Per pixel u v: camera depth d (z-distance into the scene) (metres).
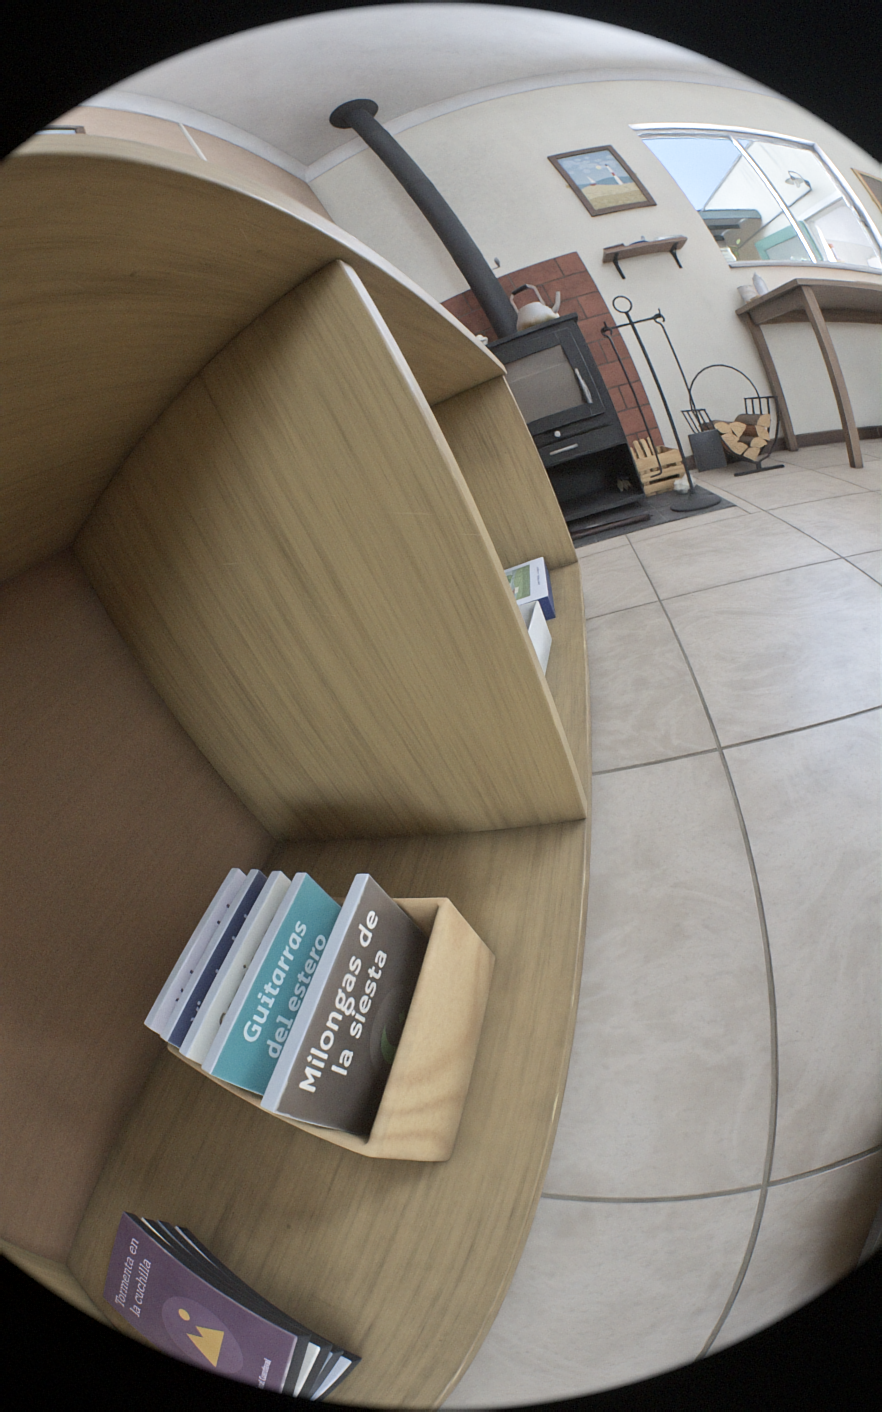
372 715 0.351
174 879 0.391
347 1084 0.163
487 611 0.271
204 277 0.114
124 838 0.351
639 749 0.500
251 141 0.540
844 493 0.790
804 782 0.334
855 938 0.194
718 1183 0.111
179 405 0.226
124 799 0.362
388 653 0.311
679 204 0.784
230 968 0.207
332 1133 0.137
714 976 0.251
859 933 0.194
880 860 0.222
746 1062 0.179
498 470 0.853
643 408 1.582
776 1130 0.120
